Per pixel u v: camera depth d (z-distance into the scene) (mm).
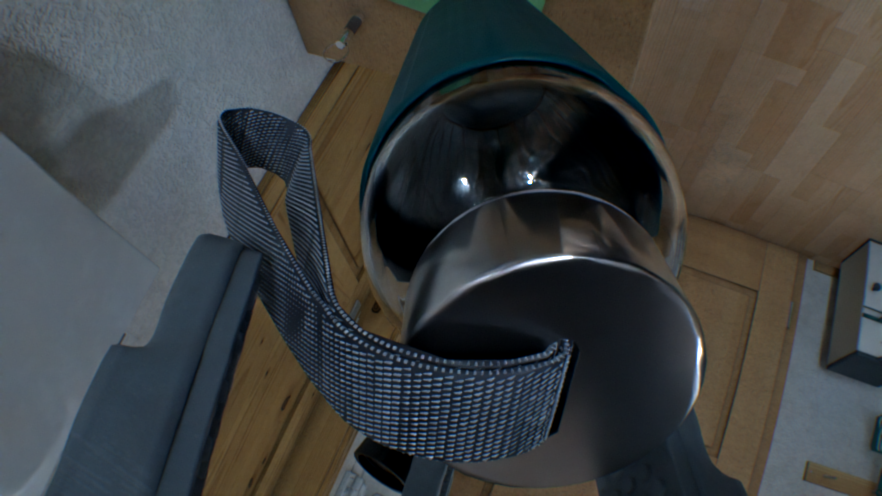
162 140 558
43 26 382
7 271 317
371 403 73
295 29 708
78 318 389
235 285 79
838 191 1659
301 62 750
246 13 608
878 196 1584
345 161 1257
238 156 110
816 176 1654
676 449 85
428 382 68
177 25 518
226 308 75
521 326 71
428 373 67
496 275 67
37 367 361
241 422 1190
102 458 52
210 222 684
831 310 1944
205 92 594
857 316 1685
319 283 89
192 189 630
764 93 1483
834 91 1352
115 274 414
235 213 110
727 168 1829
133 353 63
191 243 661
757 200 1896
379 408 73
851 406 1791
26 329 343
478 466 84
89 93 450
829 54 1266
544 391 71
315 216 101
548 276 67
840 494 1674
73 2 400
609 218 76
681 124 1753
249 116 133
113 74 467
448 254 77
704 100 1618
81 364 404
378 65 710
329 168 1196
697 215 2137
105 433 55
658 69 1598
